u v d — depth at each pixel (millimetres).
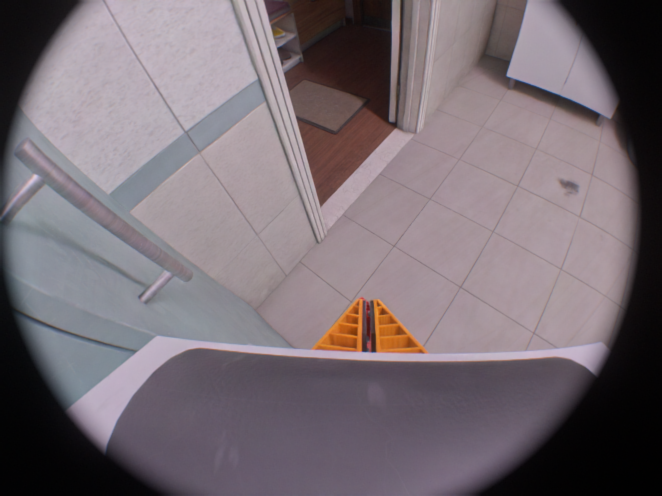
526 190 1350
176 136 579
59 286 130
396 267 1247
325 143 1760
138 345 180
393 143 1659
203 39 516
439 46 1346
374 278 1236
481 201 1358
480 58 2015
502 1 1688
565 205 1264
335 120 1853
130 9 394
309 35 2381
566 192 1299
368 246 1325
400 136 1682
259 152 788
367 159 1622
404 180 1503
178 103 546
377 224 1383
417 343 107
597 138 1450
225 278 957
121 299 188
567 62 1358
